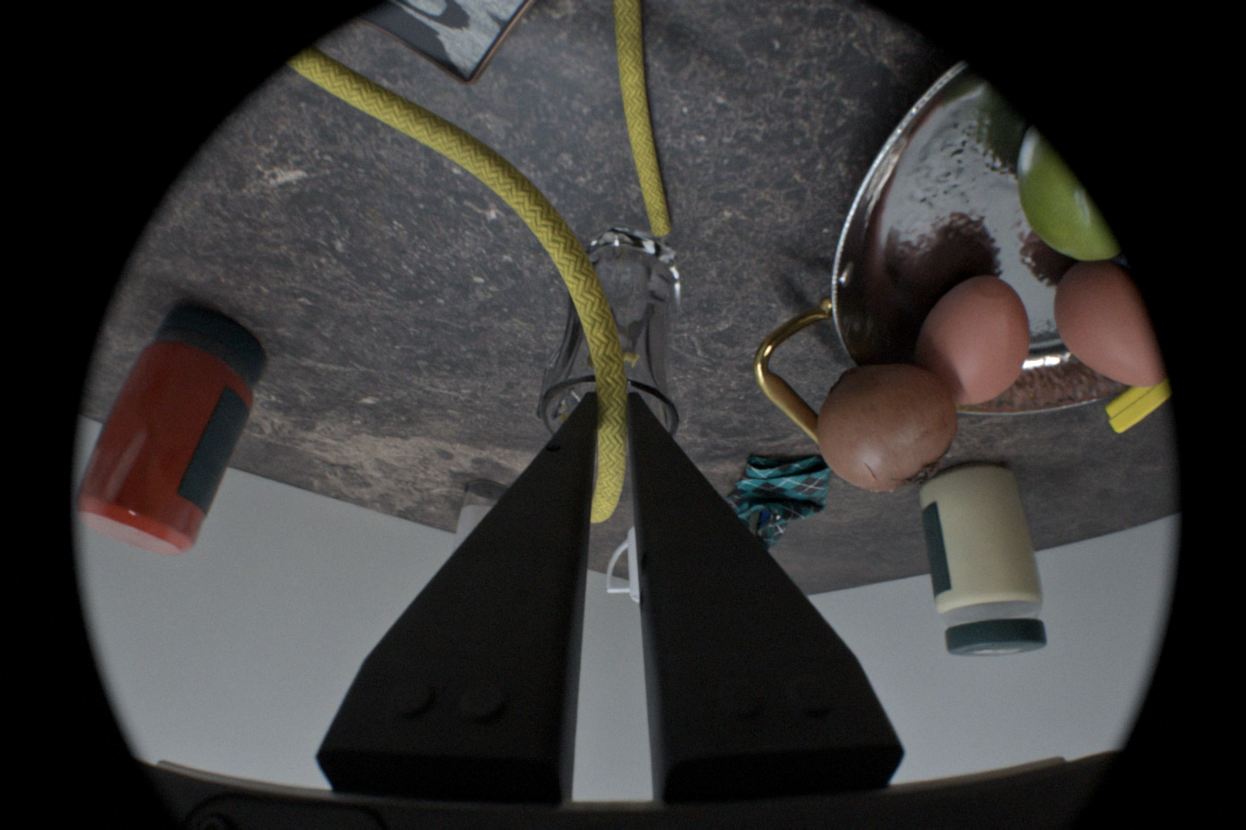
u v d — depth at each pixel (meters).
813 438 0.298
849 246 0.216
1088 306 0.201
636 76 0.169
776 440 0.418
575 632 0.066
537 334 0.322
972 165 0.187
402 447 0.484
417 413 0.423
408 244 0.260
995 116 0.163
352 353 0.351
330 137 0.201
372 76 0.175
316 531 0.606
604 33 0.161
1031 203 0.163
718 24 0.155
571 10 0.154
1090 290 0.199
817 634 0.057
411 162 0.214
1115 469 0.401
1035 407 0.289
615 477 0.169
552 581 0.066
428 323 0.318
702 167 0.210
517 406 0.402
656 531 0.079
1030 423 0.357
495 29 0.128
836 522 0.571
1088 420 0.343
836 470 0.271
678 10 0.152
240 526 0.552
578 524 0.082
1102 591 0.526
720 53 0.165
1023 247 0.219
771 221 0.232
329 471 0.552
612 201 0.230
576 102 0.187
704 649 0.055
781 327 0.243
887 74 0.162
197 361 0.292
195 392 0.289
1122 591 0.505
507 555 0.072
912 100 0.169
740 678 0.051
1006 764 0.555
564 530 0.079
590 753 0.749
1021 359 0.228
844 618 0.820
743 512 0.467
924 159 0.190
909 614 0.731
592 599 0.834
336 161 0.212
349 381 0.384
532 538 0.076
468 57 0.137
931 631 0.695
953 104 0.164
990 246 0.223
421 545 0.686
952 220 0.214
